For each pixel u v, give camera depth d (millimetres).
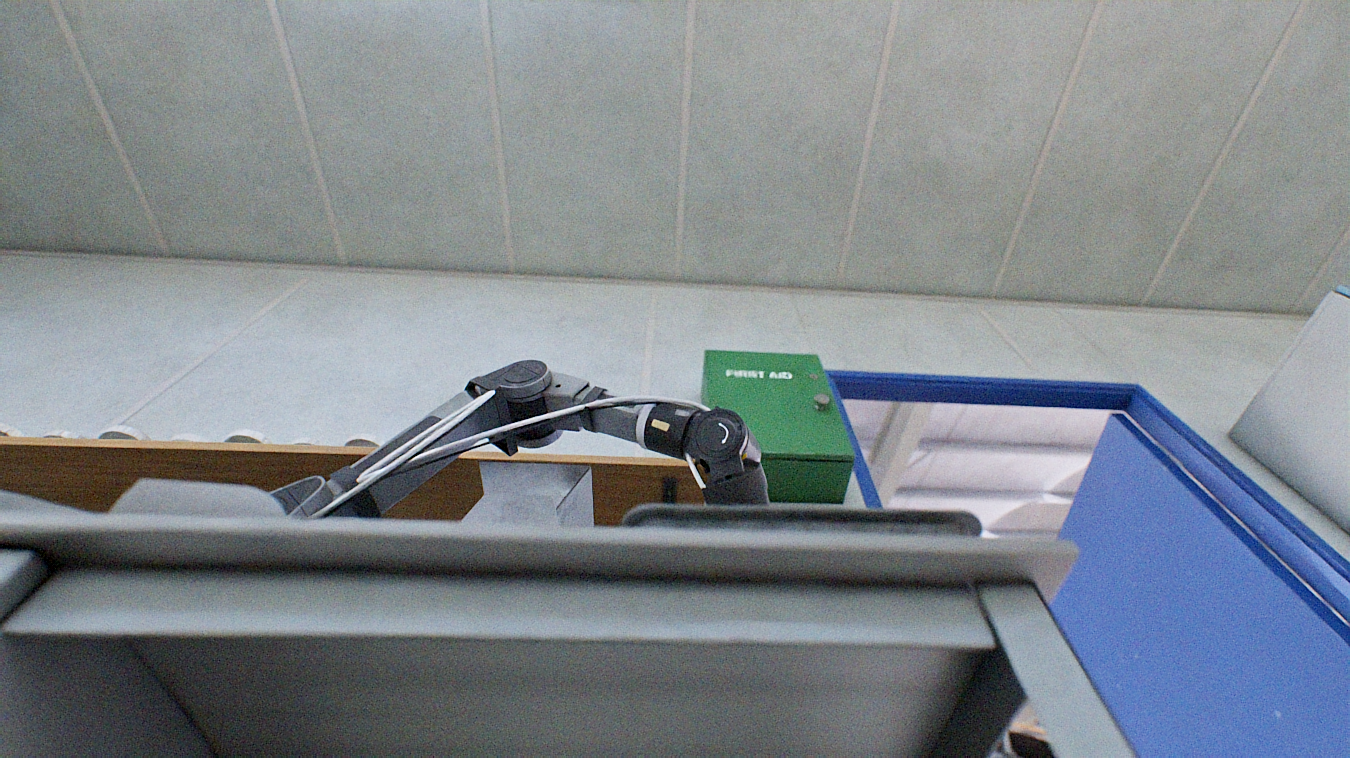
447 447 588
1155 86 1865
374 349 1688
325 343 1698
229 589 320
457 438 669
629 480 1048
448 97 1835
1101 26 1771
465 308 1929
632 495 1068
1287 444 1446
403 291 2002
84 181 1949
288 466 1013
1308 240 2158
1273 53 1822
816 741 454
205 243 2070
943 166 1985
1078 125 1922
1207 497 1520
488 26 1733
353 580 329
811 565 343
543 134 1902
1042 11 1746
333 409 1449
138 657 372
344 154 1919
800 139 1928
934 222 2090
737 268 2169
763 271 2178
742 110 1877
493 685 403
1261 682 1372
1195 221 2109
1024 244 2142
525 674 396
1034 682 301
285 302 1886
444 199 2007
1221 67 1841
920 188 2024
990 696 386
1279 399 1469
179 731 407
